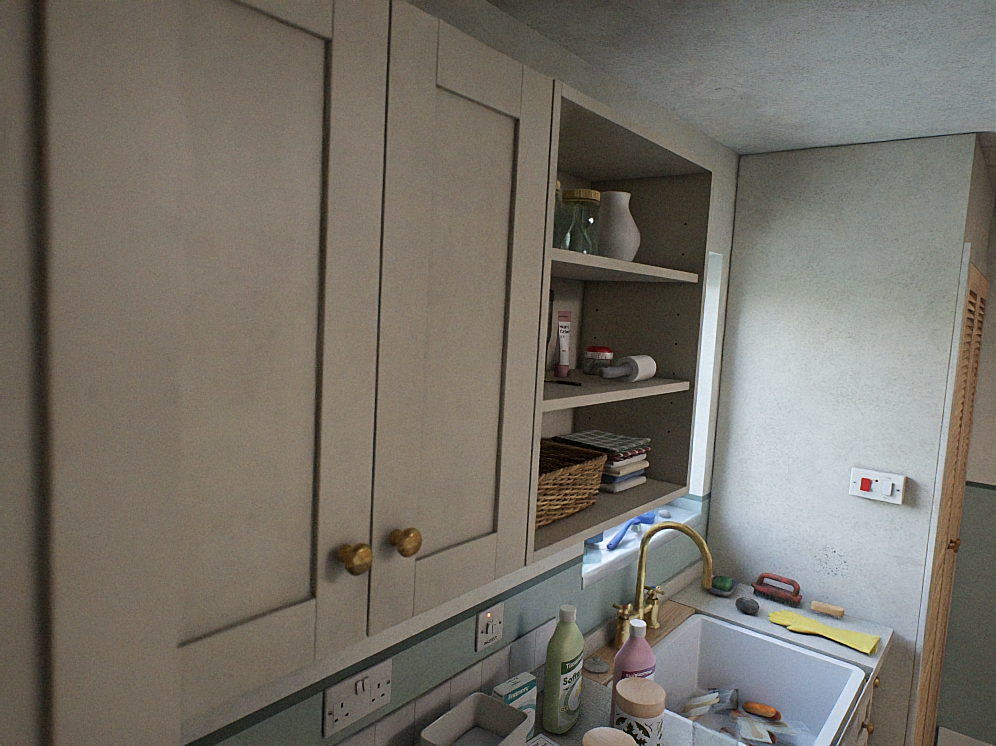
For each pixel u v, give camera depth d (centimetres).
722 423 239.9
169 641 32.9
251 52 59.0
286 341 64.7
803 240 220.5
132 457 30.6
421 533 82.4
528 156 90.0
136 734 32.1
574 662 146.5
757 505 233.4
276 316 63.6
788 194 222.8
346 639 73.5
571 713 147.8
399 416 76.4
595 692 163.5
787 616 208.2
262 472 64.2
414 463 79.0
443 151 78.6
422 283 77.0
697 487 239.4
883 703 211.5
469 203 83.1
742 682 202.1
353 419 71.2
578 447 130.8
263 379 63.2
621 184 151.7
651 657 149.7
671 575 223.9
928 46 135.2
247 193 60.1
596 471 122.8
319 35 63.5
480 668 144.6
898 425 205.8
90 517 29.5
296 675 107.3
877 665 185.1
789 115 185.3
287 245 63.8
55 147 27.0
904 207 202.4
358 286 69.9
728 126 199.1
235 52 57.9
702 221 140.4
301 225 64.7
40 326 28.0
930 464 201.0
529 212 91.5
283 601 67.5
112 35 28.2
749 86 164.0
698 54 145.8
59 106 27.0
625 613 184.5
